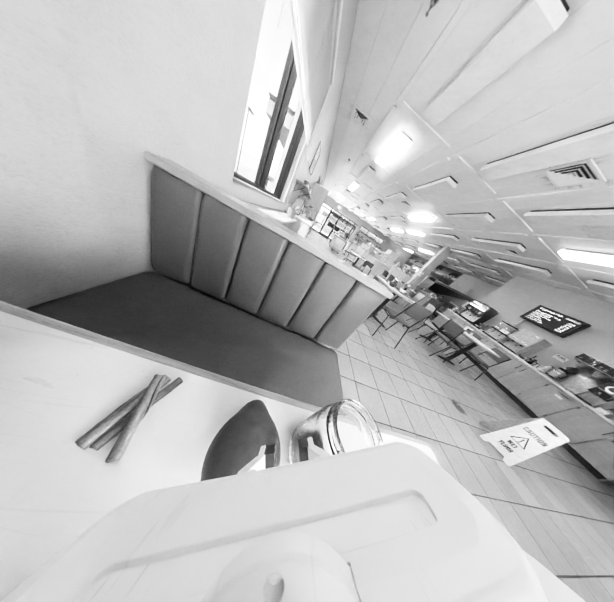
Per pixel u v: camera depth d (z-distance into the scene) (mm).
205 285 706
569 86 1181
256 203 1471
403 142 2565
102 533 65
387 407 1340
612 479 2303
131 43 357
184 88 498
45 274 404
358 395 1285
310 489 78
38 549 98
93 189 414
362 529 60
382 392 1462
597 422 2581
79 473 124
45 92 291
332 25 1128
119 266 573
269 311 769
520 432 1539
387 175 4048
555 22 946
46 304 404
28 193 325
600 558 1195
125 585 51
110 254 526
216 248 618
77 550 58
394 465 87
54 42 276
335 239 8492
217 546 59
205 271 671
